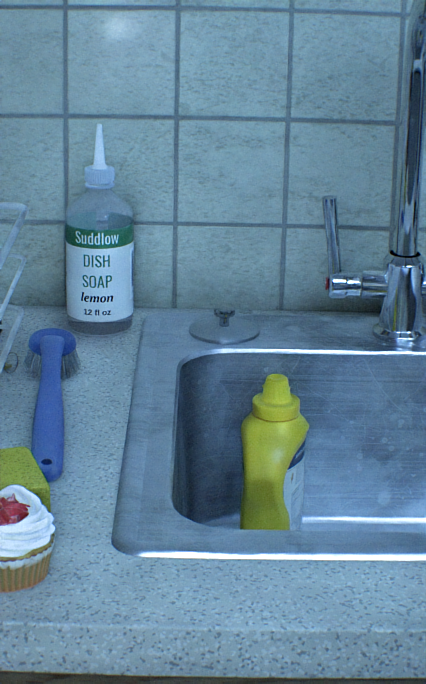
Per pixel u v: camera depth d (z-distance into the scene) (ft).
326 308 4.575
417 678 2.922
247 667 2.766
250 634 2.737
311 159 4.396
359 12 4.230
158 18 4.239
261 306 4.573
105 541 3.064
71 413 3.736
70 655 2.759
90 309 4.254
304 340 4.282
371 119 4.348
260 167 4.407
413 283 4.224
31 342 3.942
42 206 4.456
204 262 4.521
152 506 3.213
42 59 4.286
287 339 4.287
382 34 4.251
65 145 4.389
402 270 4.207
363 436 4.278
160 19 4.240
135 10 4.232
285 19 4.237
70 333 3.994
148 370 4.008
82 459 3.464
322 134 4.367
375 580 2.919
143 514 3.174
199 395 4.199
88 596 2.838
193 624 2.744
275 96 4.324
